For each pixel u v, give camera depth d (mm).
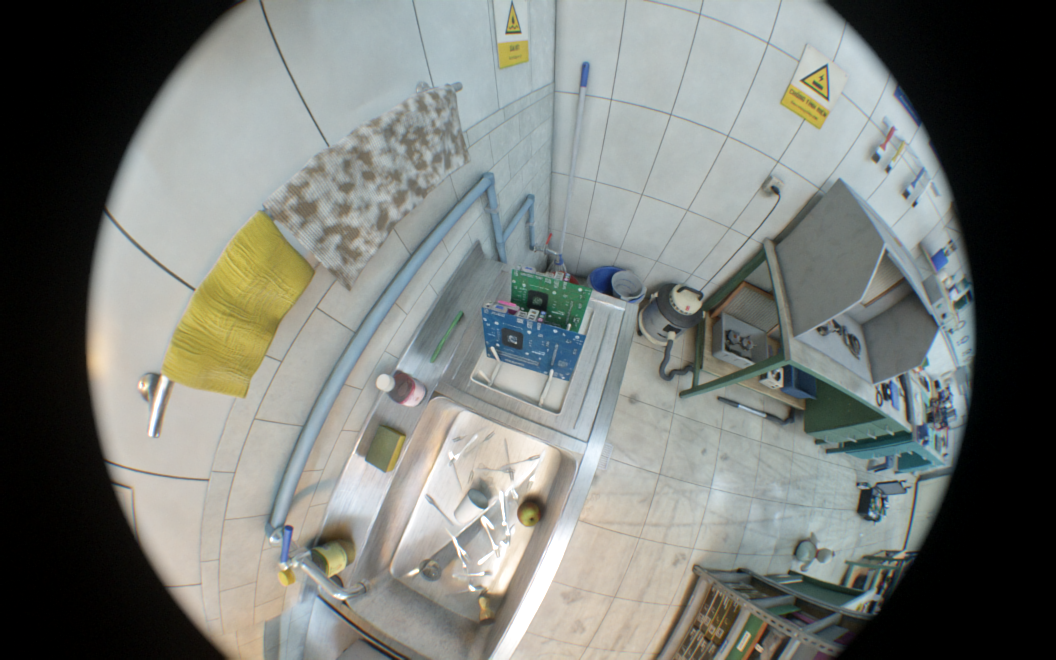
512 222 821
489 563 550
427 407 556
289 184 146
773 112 419
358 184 216
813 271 552
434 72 280
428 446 615
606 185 1040
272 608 160
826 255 488
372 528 424
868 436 636
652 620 776
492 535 590
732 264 1077
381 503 449
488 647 334
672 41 400
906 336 319
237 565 130
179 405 104
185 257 96
